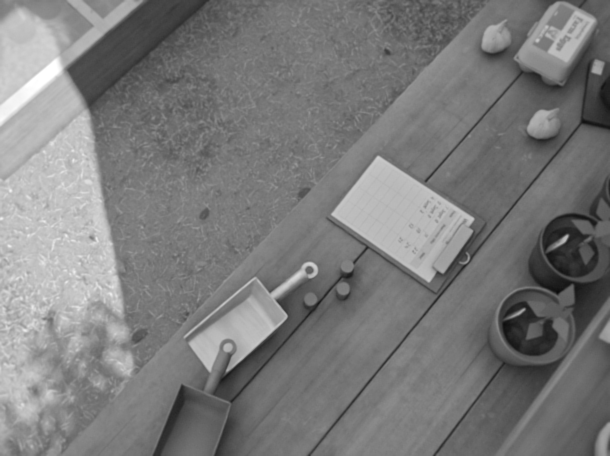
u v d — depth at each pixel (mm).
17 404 1941
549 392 653
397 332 1119
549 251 1065
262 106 2301
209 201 2172
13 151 2134
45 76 2029
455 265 1157
